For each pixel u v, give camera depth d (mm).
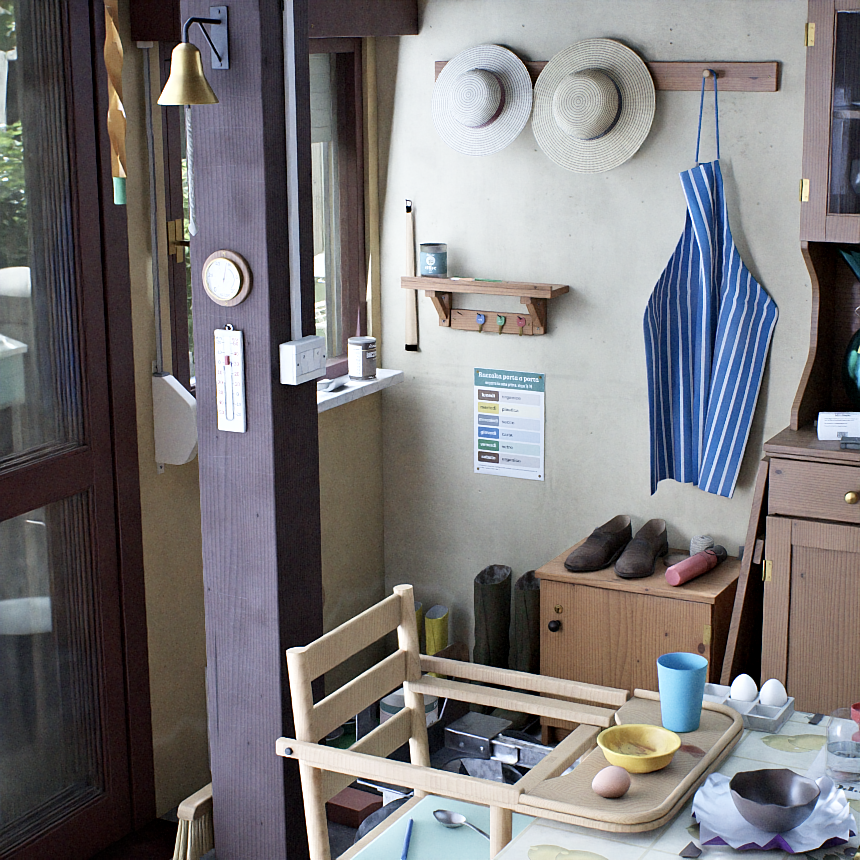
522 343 4685
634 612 4322
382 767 2506
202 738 4279
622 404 4586
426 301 4795
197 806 3814
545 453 4720
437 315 4787
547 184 4556
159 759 4124
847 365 4067
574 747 2659
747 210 4321
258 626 3678
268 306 3502
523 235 4619
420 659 2918
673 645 4290
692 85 4301
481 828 2774
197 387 3624
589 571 4410
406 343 4838
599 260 4533
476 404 4785
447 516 4905
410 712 2896
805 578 3986
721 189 4285
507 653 4813
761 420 4417
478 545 4878
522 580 4741
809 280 4285
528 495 4771
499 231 4649
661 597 4279
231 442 3612
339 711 2699
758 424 4423
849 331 4251
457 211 4693
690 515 4561
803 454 3910
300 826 3815
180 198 4009
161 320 3963
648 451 4578
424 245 4653
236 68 3421
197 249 3552
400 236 4790
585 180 4505
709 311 4317
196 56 3314
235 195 3483
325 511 4705
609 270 4525
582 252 4550
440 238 4734
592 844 2339
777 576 4008
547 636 4450
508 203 4620
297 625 3720
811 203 3946
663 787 2442
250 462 3600
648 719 2680
